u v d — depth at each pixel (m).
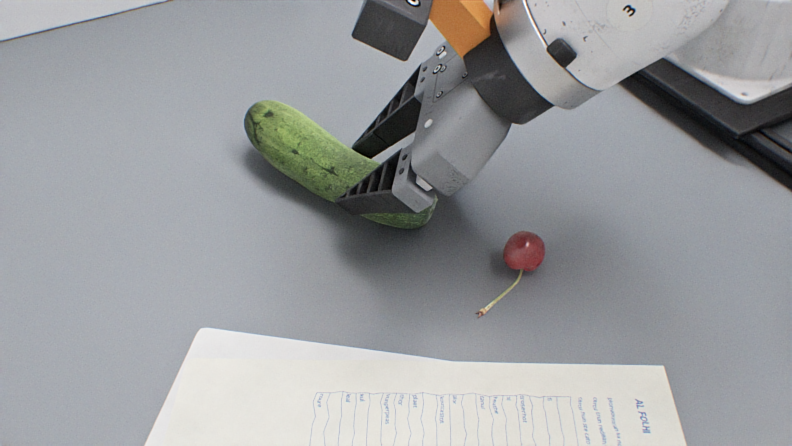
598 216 0.516
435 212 0.521
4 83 0.650
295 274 0.480
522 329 0.445
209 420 0.401
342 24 0.718
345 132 0.591
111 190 0.543
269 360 0.429
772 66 0.568
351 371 0.423
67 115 0.613
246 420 0.401
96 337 0.445
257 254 0.494
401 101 0.495
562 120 0.599
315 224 0.514
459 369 0.422
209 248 0.498
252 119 0.539
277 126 0.524
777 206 0.521
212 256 0.493
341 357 0.431
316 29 0.712
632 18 0.344
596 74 0.373
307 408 0.406
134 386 0.419
